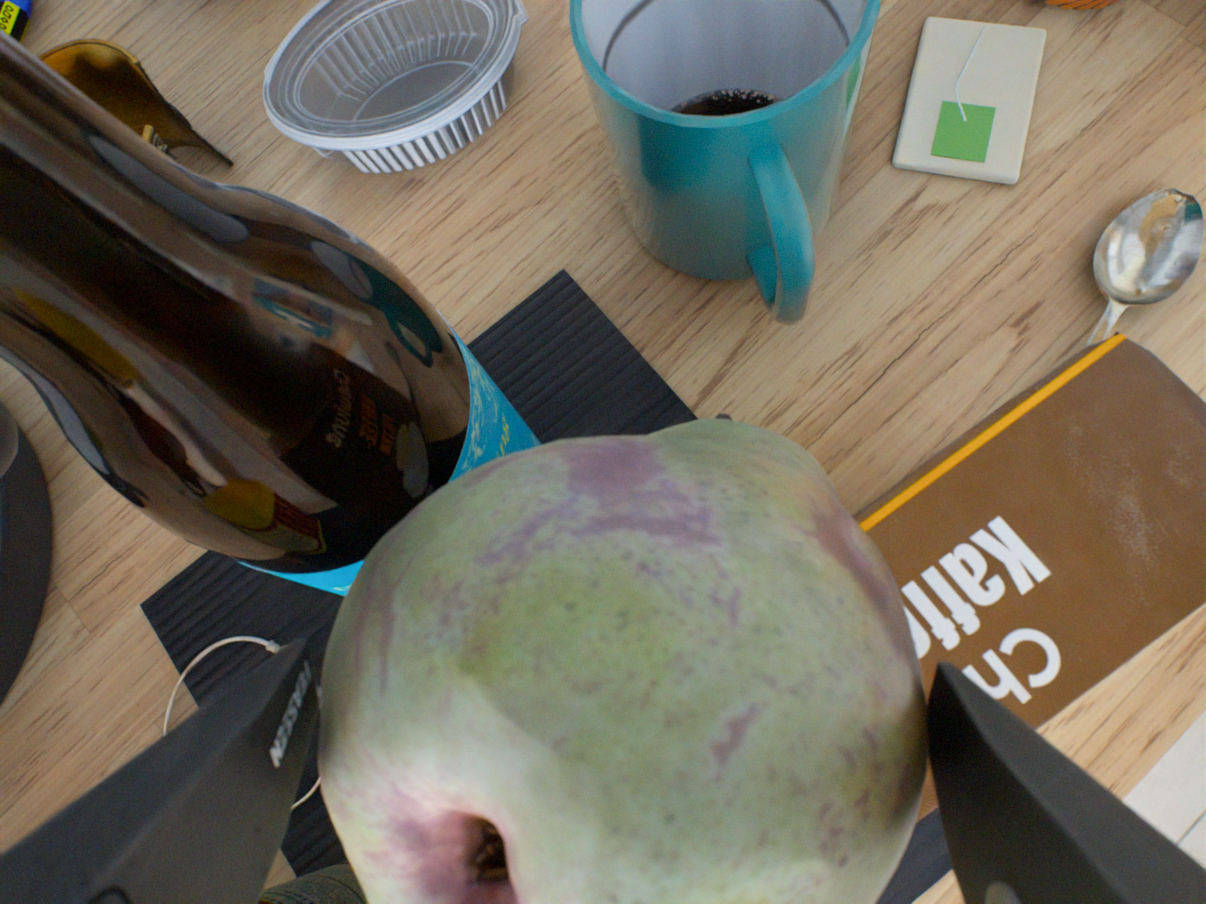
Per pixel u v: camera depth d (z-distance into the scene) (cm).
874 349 30.6
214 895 8.8
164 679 31.5
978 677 14.6
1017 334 29.9
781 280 24.7
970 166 31.3
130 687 31.7
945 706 10.3
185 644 31.5
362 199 35.6
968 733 9.6
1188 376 28.7
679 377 31.5
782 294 25.4
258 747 9.4
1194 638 26.7
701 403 31.1
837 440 30.0
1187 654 26.6
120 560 33.1
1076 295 30.0
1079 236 30.5
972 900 9.6
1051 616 14.7
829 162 26.9
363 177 35.9
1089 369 15.6
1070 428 15.4
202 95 38.3
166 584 32.2
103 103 34.3
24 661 32.6
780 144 24.0
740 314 31.7
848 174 32.5
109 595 32.7
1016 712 14.4
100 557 33.2
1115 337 15.7
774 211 23.5
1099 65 32.0
